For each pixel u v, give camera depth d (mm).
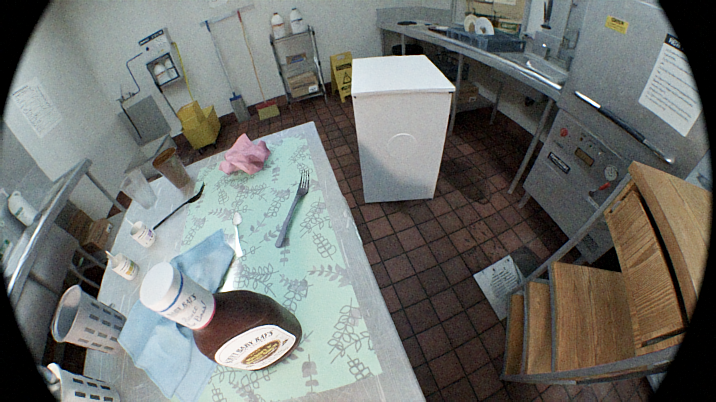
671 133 347
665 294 186
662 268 211
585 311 535
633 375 333
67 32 1064
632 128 488
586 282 602
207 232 467
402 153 1274
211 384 254
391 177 1428
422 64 1197
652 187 280
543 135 1643
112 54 1603
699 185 326
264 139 706
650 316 207
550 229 1269
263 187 545
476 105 2009
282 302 349
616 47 455
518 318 909
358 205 1640
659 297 199
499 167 1730
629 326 426
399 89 962
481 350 899
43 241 656
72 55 1219
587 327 496
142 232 430
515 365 762
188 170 658
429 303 1117
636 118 482
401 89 961
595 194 787
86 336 206
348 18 2451
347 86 2731
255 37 2273
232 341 189
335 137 2268
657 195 263
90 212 1500
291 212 464
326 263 391
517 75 1062
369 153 1288
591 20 502
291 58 2483
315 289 360
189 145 2709
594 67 591
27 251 506
